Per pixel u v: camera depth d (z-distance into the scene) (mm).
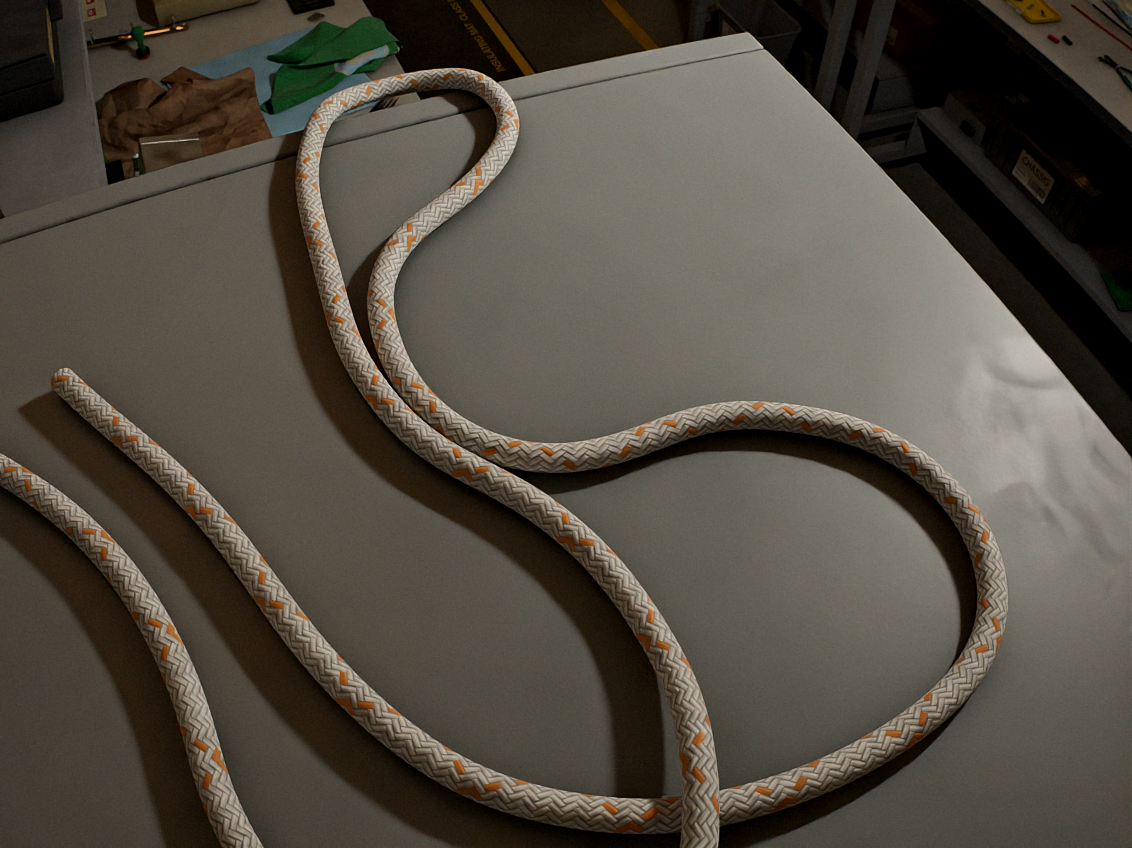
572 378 412
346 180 480
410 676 335
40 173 846
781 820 309
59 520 352
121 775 309
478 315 431
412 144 498
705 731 306
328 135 501
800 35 3439
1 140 875
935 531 374
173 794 306
